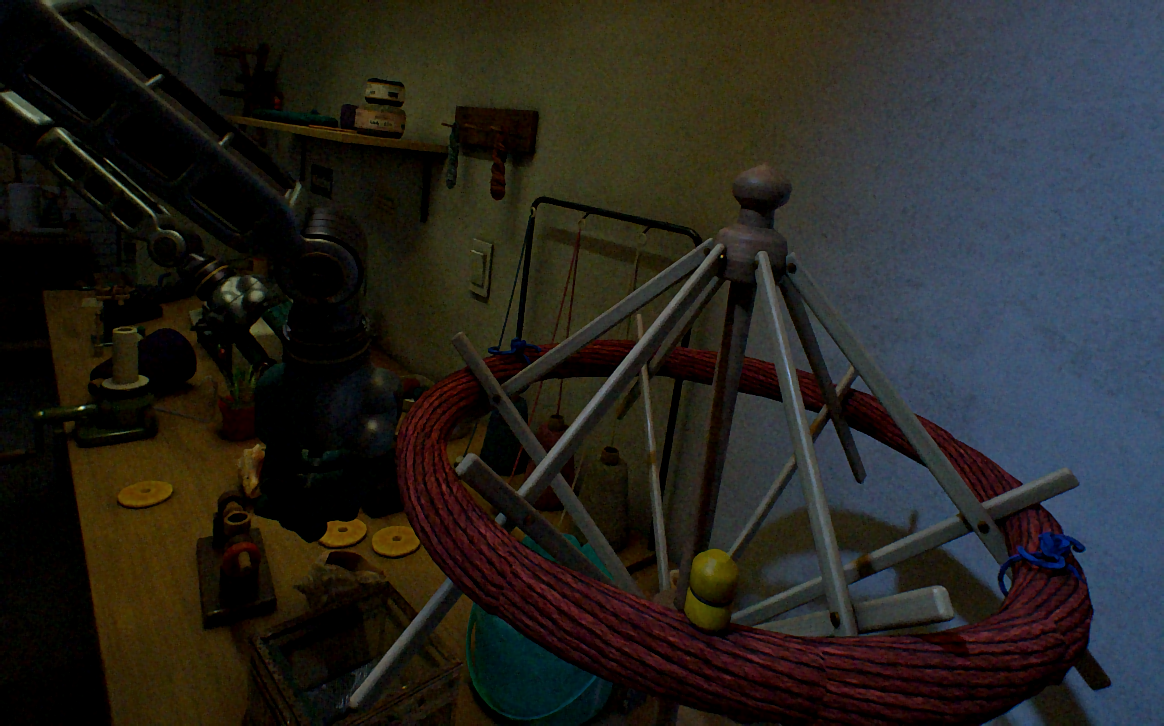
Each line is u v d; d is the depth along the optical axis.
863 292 0.784
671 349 0.578
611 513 0.990
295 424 0.638
